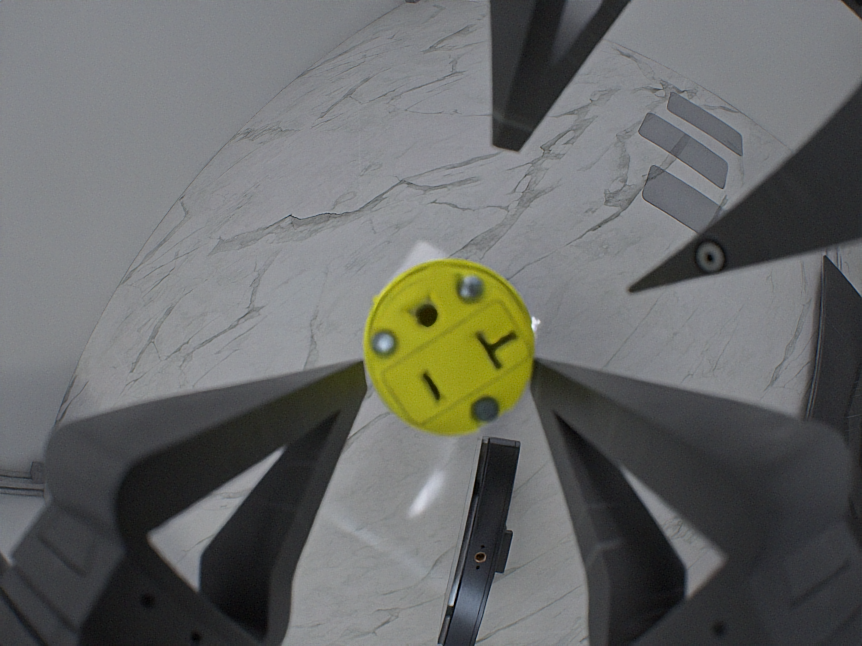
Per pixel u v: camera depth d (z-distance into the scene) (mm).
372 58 485
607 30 57
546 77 61
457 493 285
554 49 59
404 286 67
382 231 372
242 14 333
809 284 291
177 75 320
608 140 384
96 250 347
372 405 317
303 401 65
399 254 361
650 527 50
